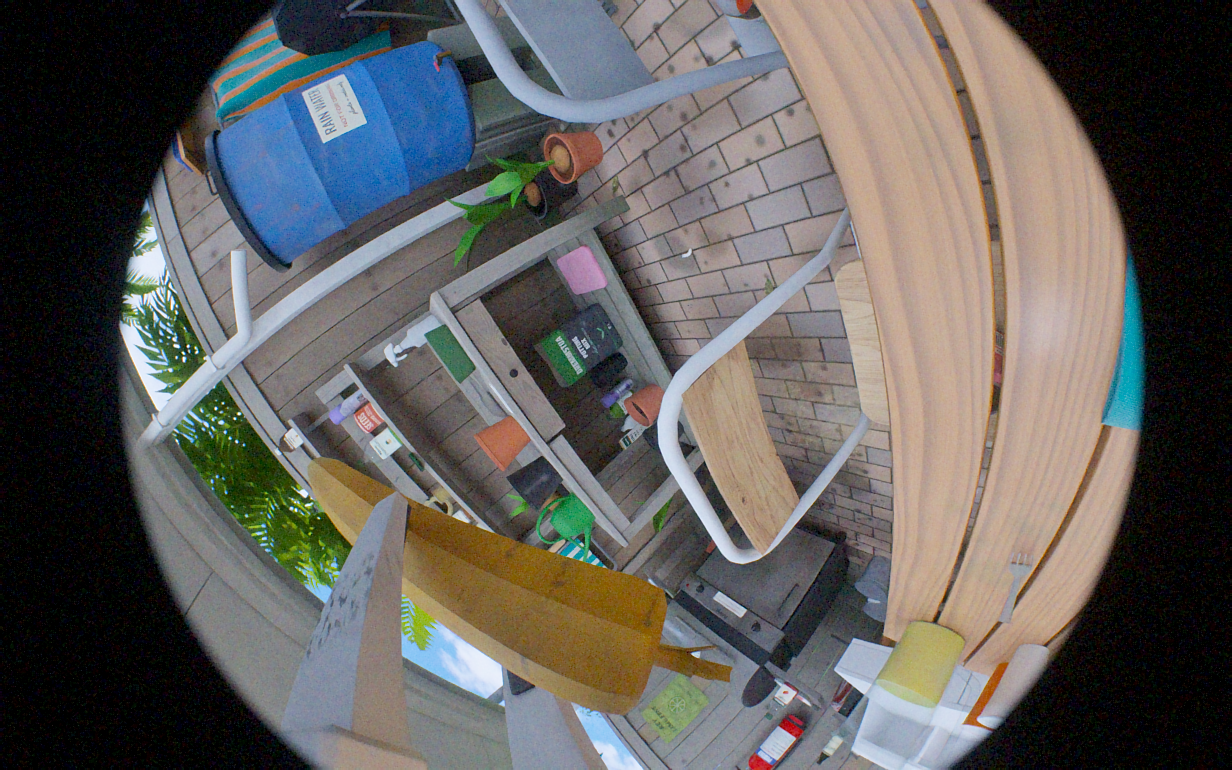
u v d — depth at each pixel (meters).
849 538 1.596
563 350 1.477
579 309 1.781
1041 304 0.110
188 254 0.737
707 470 2.104
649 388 1.655
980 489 0.834
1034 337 0.120
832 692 1.335
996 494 0.181
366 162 0.817
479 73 1.068
